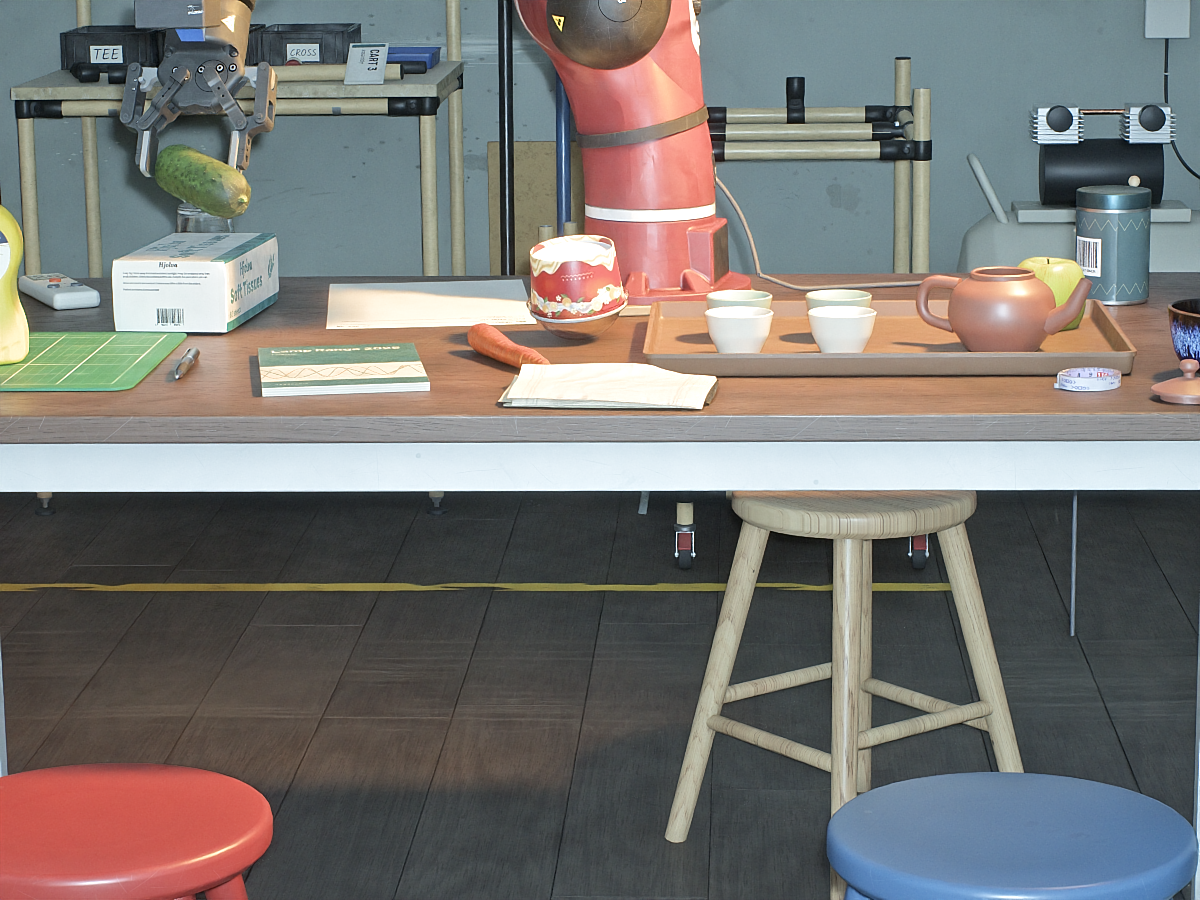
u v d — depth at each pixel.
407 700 4.325
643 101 3.073
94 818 2.446
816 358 2.715
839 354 2.712
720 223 3.146
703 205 3.108
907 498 3.549
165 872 2.323
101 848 2.371
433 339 2.940
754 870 3.610
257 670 4.487
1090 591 4.884
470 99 5.894
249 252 3.059
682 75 3.090
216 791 2.502
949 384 2.676
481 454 2.609
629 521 5.408
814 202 5.905
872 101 5.860
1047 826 2.398
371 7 5.867
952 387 2.662
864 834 2.377
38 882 2.303
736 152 4.918
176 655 4.573
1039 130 5.607
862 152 4.909
